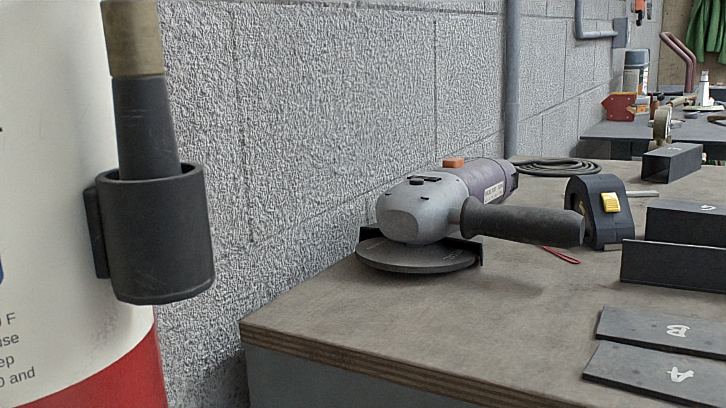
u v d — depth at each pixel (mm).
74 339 223
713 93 2243
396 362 411
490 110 1056
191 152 461
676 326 427
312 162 602
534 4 1232
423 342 431
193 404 489
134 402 253
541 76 1333
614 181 611
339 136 640
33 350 213
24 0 196
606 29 1992
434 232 548
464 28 915
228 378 523
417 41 780
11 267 204
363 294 518
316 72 593
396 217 546
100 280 231
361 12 658
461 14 905
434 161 870
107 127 233
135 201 206
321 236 629
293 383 471
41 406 218
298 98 572
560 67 1479
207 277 227
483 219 532
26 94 200
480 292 512
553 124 1475
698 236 582
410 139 790
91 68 223
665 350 405
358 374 435
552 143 1484
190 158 460
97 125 226
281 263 573
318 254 627
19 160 201
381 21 694
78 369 226
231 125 496
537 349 415
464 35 918
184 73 447
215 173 485
